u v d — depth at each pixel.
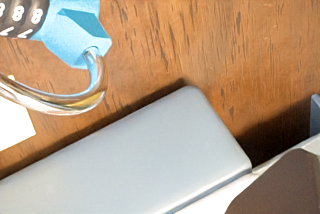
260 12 0.396
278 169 0.133
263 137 0.486
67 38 0.297
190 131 0.385
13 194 0.379
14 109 0.361
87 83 0.373
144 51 0.376
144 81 0.392
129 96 0.395
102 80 0.285
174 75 0.400
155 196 0.371
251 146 0.487
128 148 0.384
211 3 0.374
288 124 0.488
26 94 0.258
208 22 0.383
